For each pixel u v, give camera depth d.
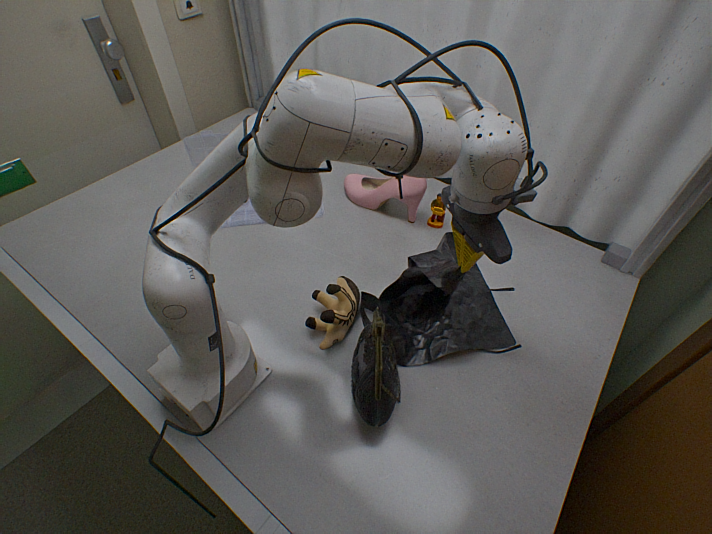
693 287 0.911
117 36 1.171
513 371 0.699
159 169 1.084
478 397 0.666
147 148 1.406
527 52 0.786
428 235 0.929
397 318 0.748
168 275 0.468
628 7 0.654
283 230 0.931
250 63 1.212
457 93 0.469
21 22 1.010
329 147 0.374
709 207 0.804
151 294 0.467
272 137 0.366
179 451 0.602
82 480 1.330
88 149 1.255
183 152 1.142
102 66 1.184
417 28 0.889
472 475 0.585
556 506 0.562
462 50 0.846
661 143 0.740
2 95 1.042
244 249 0.887
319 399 0.658
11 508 1.280
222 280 0.825
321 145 0.370
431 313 0.756
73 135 1.205
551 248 0.909
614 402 0.950
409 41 0.452
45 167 1.186
